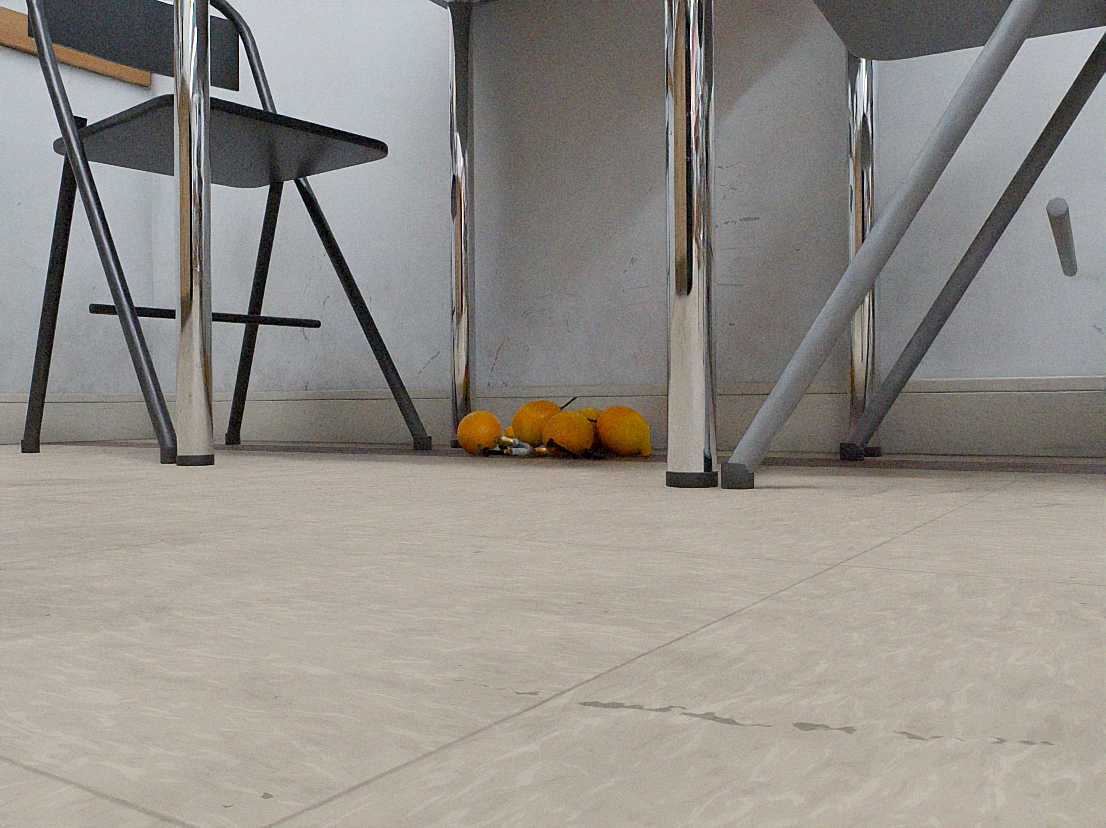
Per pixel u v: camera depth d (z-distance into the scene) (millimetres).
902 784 172
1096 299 1150
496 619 310
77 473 1009
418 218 1703
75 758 188
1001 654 260
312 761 186
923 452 1246
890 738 196
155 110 1243
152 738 199
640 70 1468
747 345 1385
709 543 474
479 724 208
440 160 1675
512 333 1601
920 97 1253
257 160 1505
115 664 257
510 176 1598
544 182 1563
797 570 395
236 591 359
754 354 1380
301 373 1864
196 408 1122
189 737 200
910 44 1032
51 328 1443
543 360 1570
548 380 1565
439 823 158
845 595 343
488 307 1626
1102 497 677
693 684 236
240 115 1272
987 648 267
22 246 1866
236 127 1325
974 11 944
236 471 1024
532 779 177
